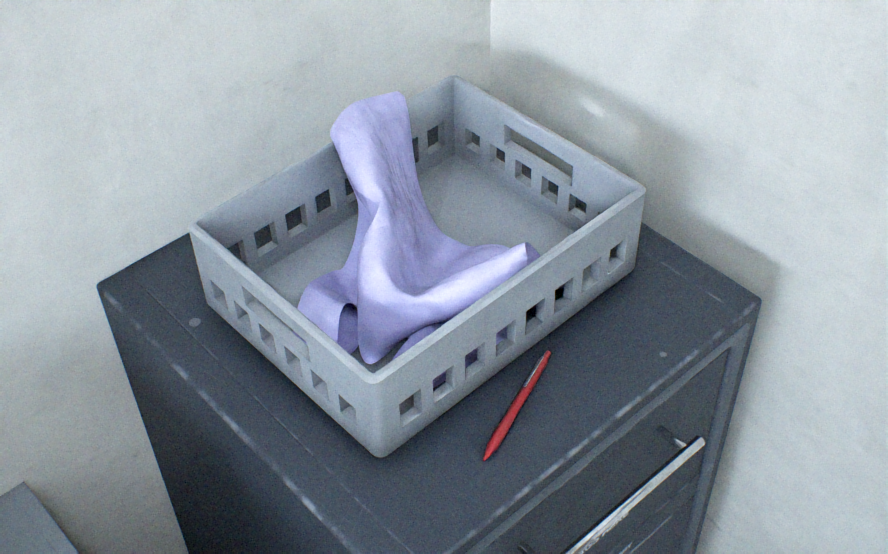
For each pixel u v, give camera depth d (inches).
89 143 42.95
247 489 44.02
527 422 40.90
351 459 39.93
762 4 42.32
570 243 40.87
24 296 44.73
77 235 44.93
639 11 47.44
